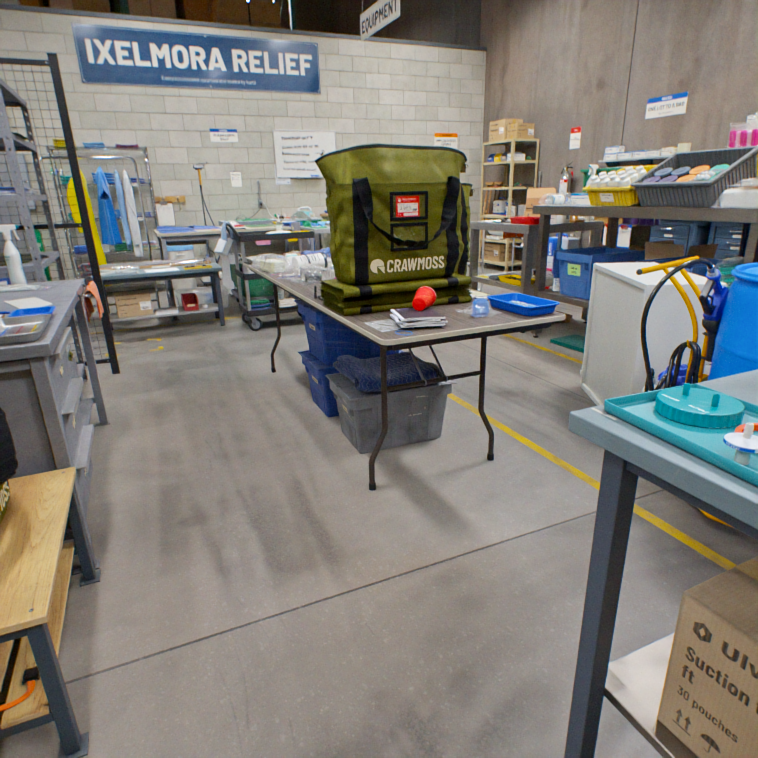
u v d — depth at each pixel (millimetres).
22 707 1175
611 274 2853
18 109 6287
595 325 3158
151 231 7234
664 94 5789
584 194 3939
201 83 6941
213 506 2185
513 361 3908
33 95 6300
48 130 6456
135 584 1756
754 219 2755
